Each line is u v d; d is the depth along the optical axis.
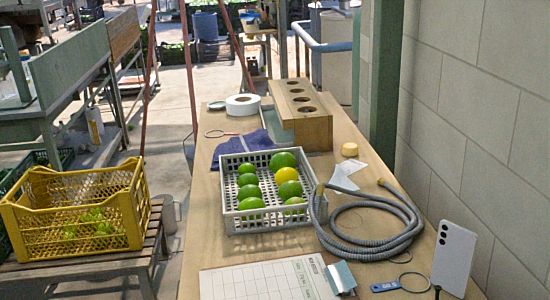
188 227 1.224
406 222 1.158
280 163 1.407
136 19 4.835
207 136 1.799
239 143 1.639
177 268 2.433
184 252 1.124
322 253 1.079
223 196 1.223
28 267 1.953
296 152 1.490
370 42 2.104
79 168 3.196
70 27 10.738
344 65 4.017
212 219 1.253
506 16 1.063
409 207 1.243
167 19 11.427
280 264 1.049
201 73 6.228
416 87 1.625
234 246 1.133
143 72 5.169
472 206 1.307
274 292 0.966
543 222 1.002
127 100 5.301
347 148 1.547
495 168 1.170
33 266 1.955
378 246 1.095
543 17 0.939
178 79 6.017
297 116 1.560
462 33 1.270
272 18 3.667
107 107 5.105
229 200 1.341
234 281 1.006
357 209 1.251
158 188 3.273
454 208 1.421
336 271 0.999
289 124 1.551
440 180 1.502
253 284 0.993
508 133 1.099
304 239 1.141
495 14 1.106
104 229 2.077
